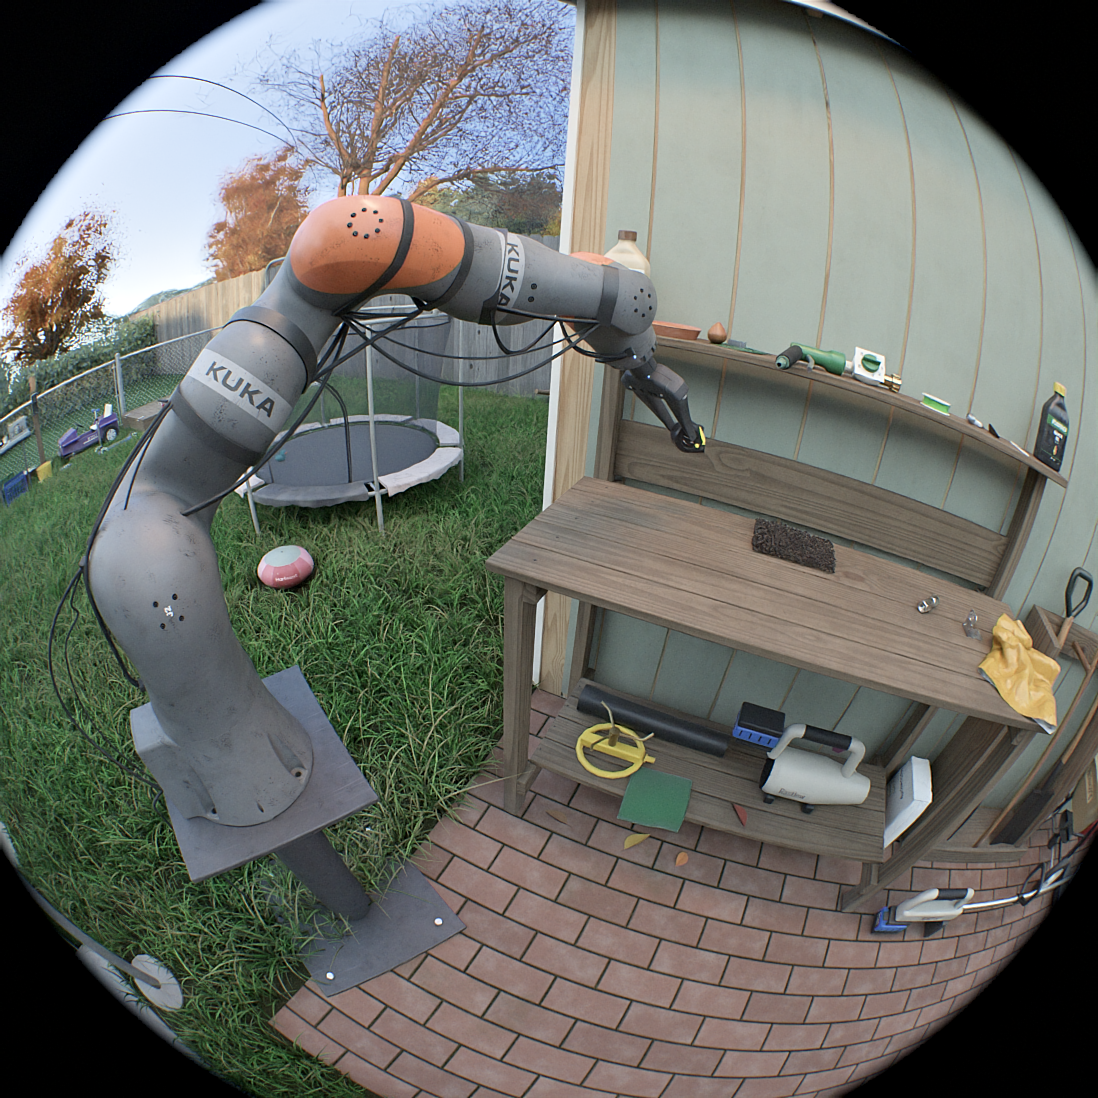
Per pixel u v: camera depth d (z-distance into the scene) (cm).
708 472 107.9
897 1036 37.4
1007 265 51.2
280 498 226.1
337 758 65.0
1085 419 52.2
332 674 162.3
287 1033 54.4
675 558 87.0
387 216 39.4
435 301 51.7
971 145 35.5
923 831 74.3
